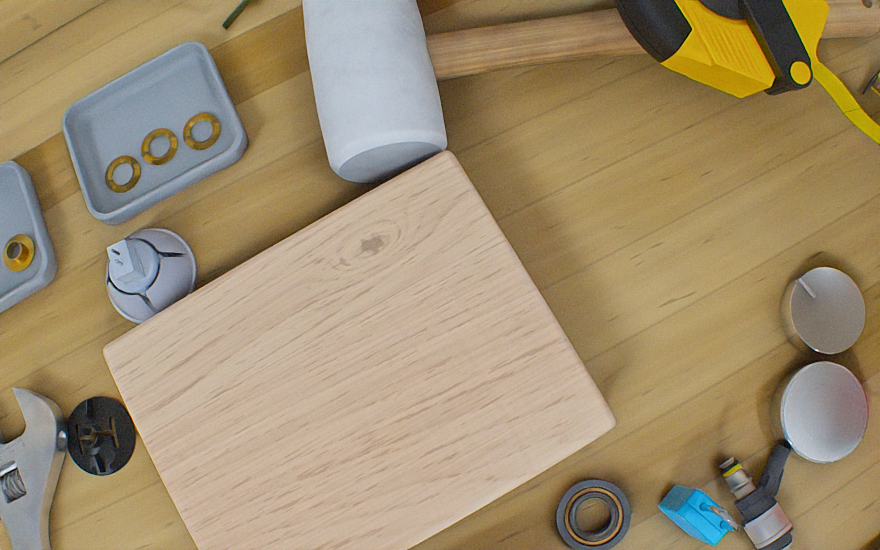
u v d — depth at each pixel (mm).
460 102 374
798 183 363
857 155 366
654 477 335
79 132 371
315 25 331
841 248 356
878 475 332
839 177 364
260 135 372
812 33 323
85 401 337
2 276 357
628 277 355
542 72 377
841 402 325
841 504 330
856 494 331
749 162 366
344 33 321
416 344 304
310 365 303
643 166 366
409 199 317
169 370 304
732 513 331
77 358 350
